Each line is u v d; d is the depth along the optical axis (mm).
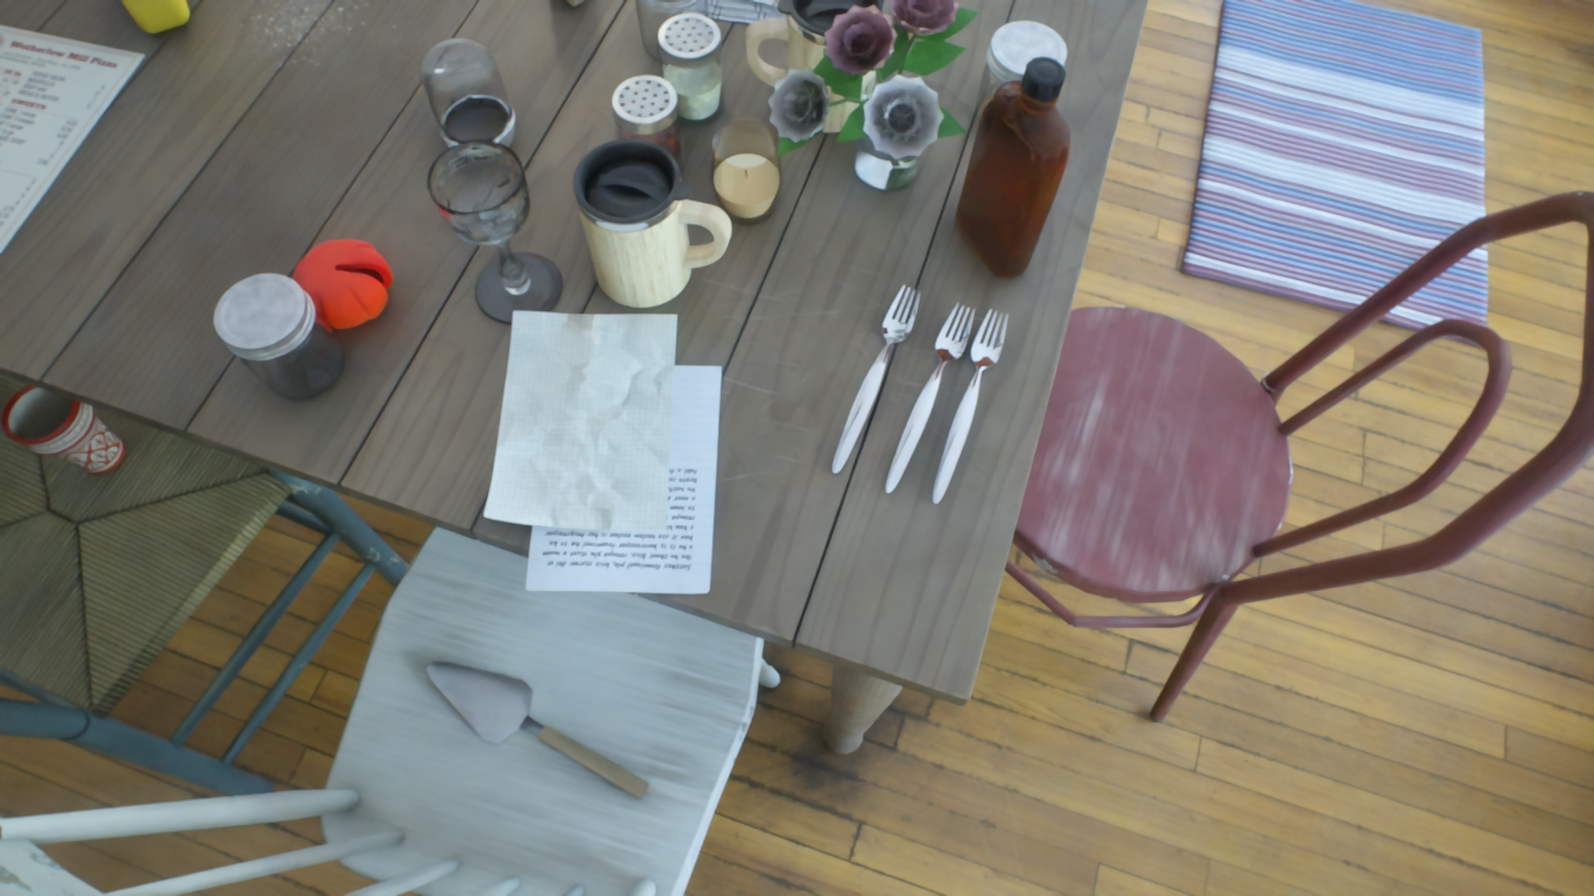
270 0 1062
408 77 1017
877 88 768
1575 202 830
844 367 878
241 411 848
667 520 811
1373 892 1389
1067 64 1042
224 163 964
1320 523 1021
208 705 1206
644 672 1061
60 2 1056
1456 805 1442
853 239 938
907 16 803
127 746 1088
